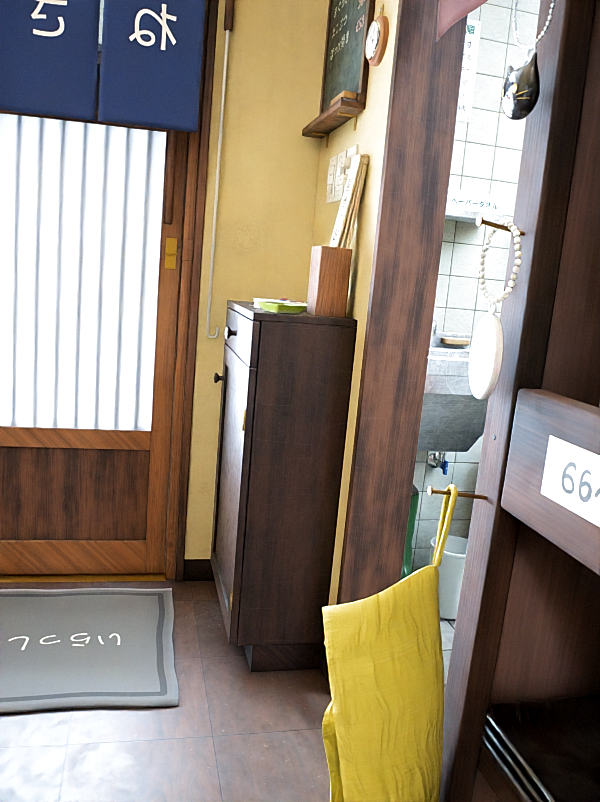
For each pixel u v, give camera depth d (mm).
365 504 1512
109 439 2011
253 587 1608
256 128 1887
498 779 437
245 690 1584
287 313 1539
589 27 371
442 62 1349
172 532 2089
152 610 1895
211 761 1339
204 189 1882
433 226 1416
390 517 1533
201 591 2056
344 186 1654
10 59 1650
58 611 1846
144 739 1384
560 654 462
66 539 2052
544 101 385
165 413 2031
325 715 456
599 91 384
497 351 398
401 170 1376
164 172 1891
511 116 388
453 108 1374
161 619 1851
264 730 1448
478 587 439
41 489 2004
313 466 1579
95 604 1900
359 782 442
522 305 402
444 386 1820
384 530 1536
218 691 1571
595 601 459
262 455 1545
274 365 1509
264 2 1822
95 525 2063
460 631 460
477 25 1960
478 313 2152
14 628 1740
